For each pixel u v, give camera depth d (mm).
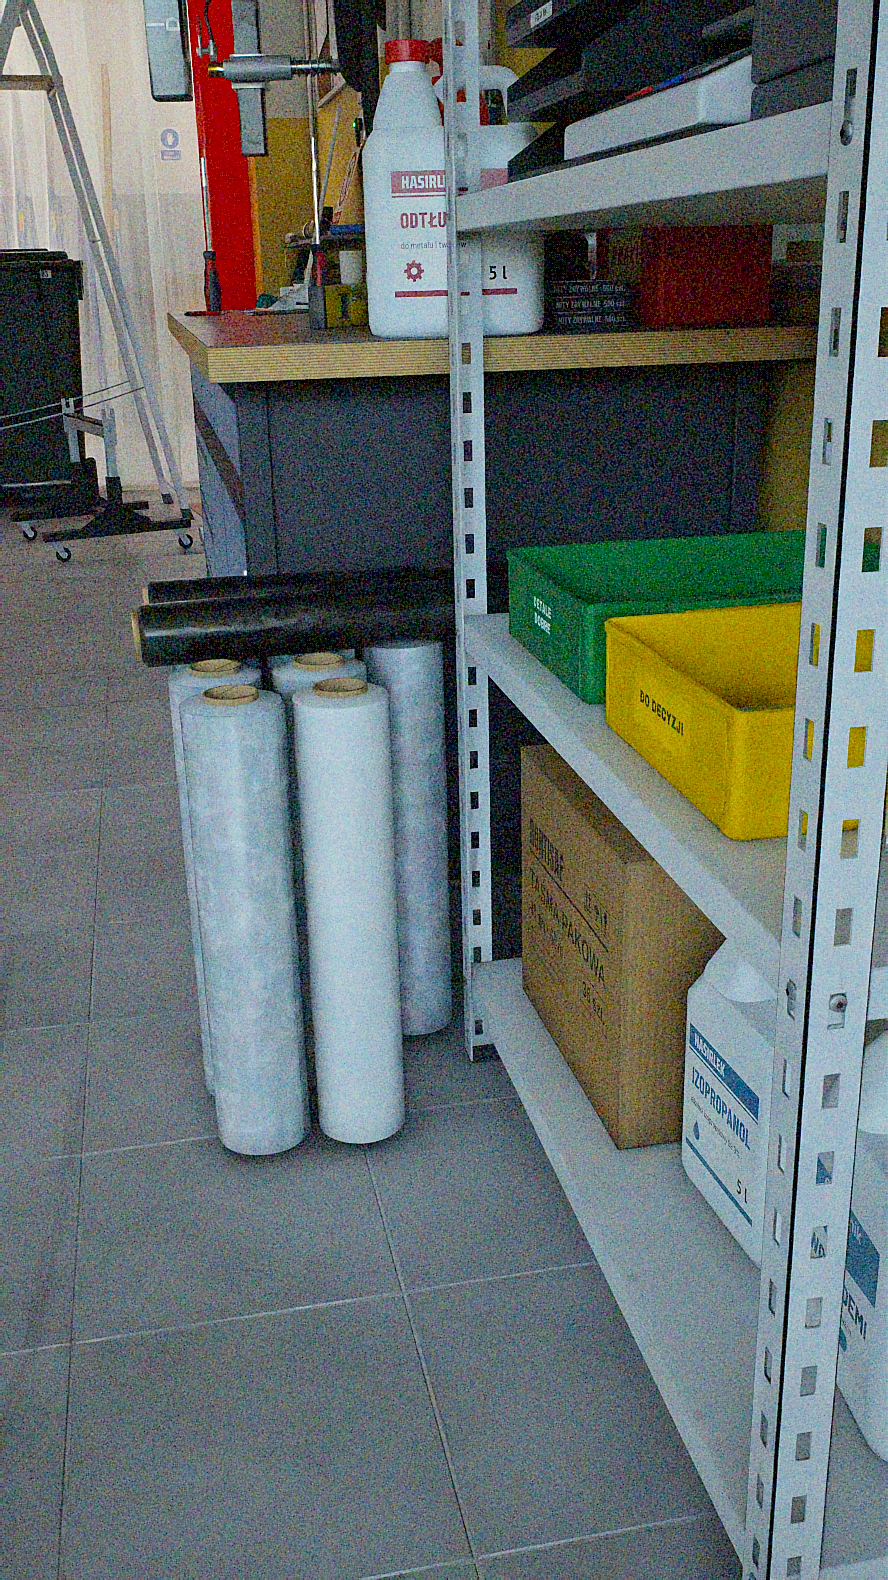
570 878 1432
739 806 938
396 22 4257
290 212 5990
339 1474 1156
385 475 1686
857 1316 1006
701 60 1167
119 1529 1111
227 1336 1310
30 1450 1189
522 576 1425
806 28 765
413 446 1681
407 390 1659
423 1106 1663
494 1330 1308
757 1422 899
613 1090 1356
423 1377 1255
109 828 2535
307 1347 1294
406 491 1697
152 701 3290
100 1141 1613
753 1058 1150
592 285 1647
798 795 755
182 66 1500
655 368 1707
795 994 781
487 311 1521
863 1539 941
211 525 2648
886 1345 966
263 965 1486
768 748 927
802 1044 779
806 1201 813
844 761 724
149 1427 1209
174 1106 1677
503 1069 1735
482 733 1646
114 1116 1660
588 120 1085
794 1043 789
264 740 1414
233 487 1873
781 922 831
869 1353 988
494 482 1714
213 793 1420
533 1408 1217
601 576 1505
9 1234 1459
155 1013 1891
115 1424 1213
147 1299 1361
